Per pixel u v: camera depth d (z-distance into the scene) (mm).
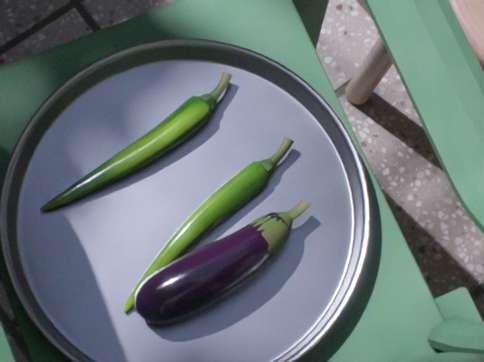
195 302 877
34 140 941
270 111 961
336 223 934
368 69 1326
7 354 690
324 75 978
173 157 947
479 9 982
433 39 745
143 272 918
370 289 923
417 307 919
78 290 913
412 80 744
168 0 1460
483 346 766
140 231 928
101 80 964
